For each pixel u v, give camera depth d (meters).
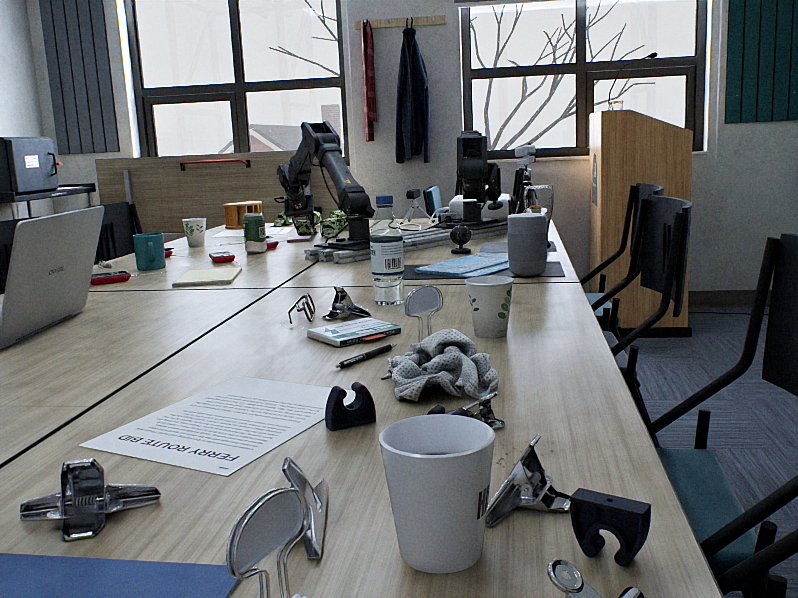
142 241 2.153
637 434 0.844
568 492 0.716
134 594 0.577
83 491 0.717
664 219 2.223
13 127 4.764
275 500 0.492
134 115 5.030
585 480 0.739
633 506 0.584
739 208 4.565
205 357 1.238
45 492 0.768
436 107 4.691
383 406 0.971
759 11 4.328
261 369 1.157
